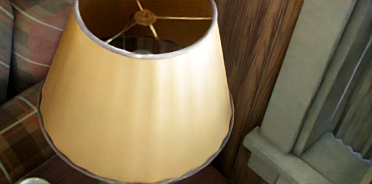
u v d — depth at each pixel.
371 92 1.028
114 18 1.036
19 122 1.256
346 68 0.964
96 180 1.115
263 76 1.073
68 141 0.898
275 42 1.003
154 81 0.797
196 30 1.016
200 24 0.989
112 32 1.081
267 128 1.117
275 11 0.965
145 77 0.793
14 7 1.233
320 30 0.894
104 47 0.776
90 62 0.805
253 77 1.095
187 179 1.257
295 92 1.007
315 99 1.009
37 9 1.246
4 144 1.221
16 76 1.357
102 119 0.840
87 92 0.830
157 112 0.828
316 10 0.879
